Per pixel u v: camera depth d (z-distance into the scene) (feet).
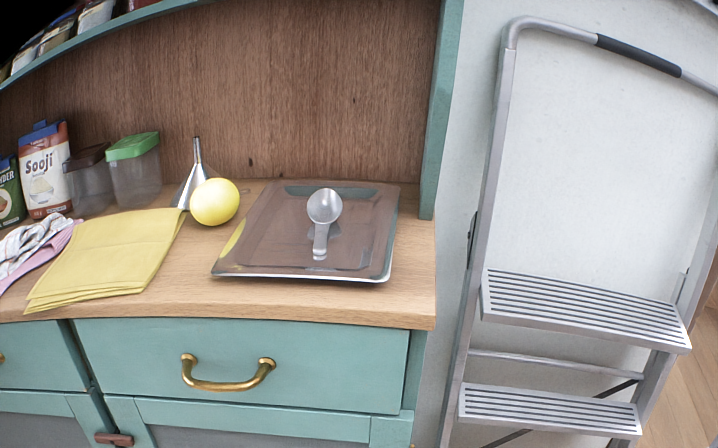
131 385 1.924
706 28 1.150
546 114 1.908
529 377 3.327
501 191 2.292
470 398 2.947
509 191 2.287
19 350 1.750
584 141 1.991
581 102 1.818
